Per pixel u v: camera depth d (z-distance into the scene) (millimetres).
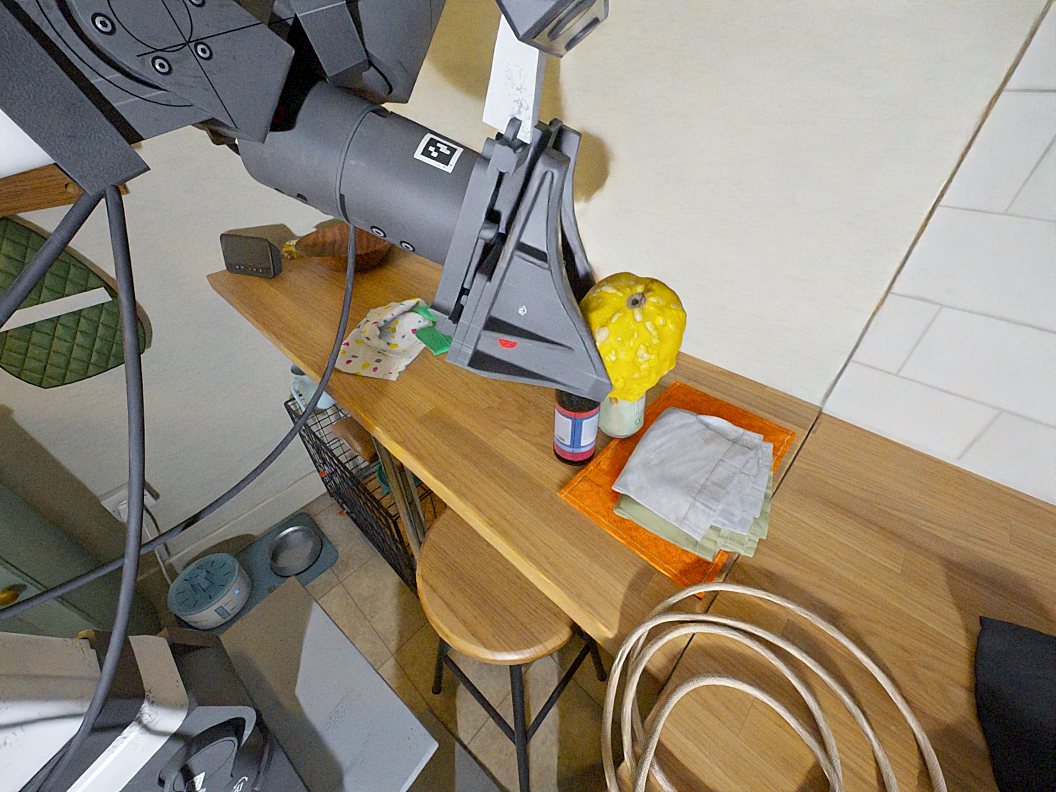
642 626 380
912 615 395
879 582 419
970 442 515
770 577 426
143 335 1005
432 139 187
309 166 184
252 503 1448
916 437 552
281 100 176
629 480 501
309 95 179
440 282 196
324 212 210
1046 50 354
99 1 115
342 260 975
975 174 412
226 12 134
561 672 1143
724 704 345
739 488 490
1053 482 479
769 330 628
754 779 309
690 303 697
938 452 543
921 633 382
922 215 458
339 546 1456
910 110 428
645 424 599
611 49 599
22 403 931
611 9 575
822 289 556
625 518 478
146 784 241
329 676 391
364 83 199
